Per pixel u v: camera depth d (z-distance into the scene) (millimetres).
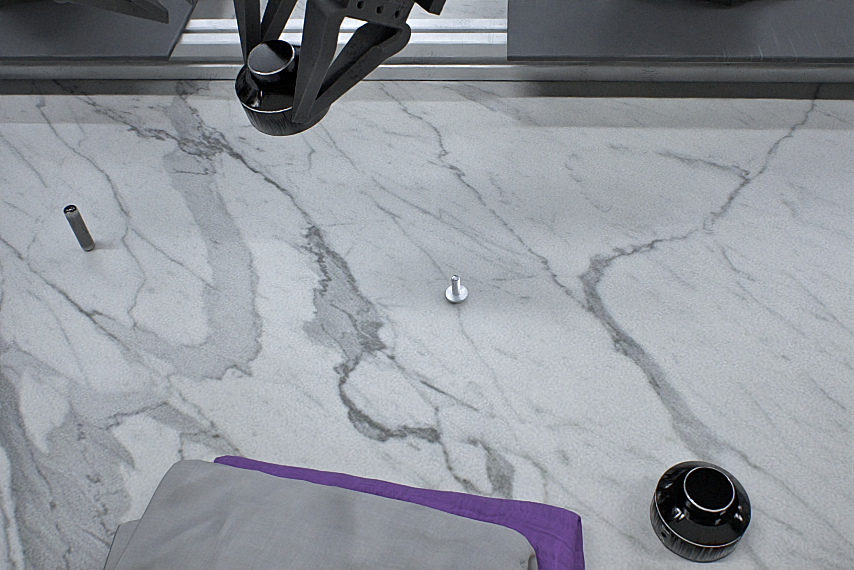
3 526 467
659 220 611
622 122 691
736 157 655
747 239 594
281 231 620
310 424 504
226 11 841
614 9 725
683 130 681
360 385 522
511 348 537
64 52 715
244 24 445
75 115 731
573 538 421
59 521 467
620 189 635
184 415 512
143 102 739
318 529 419
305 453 491
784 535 444
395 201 637
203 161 679
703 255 585
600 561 439
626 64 719
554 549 415
